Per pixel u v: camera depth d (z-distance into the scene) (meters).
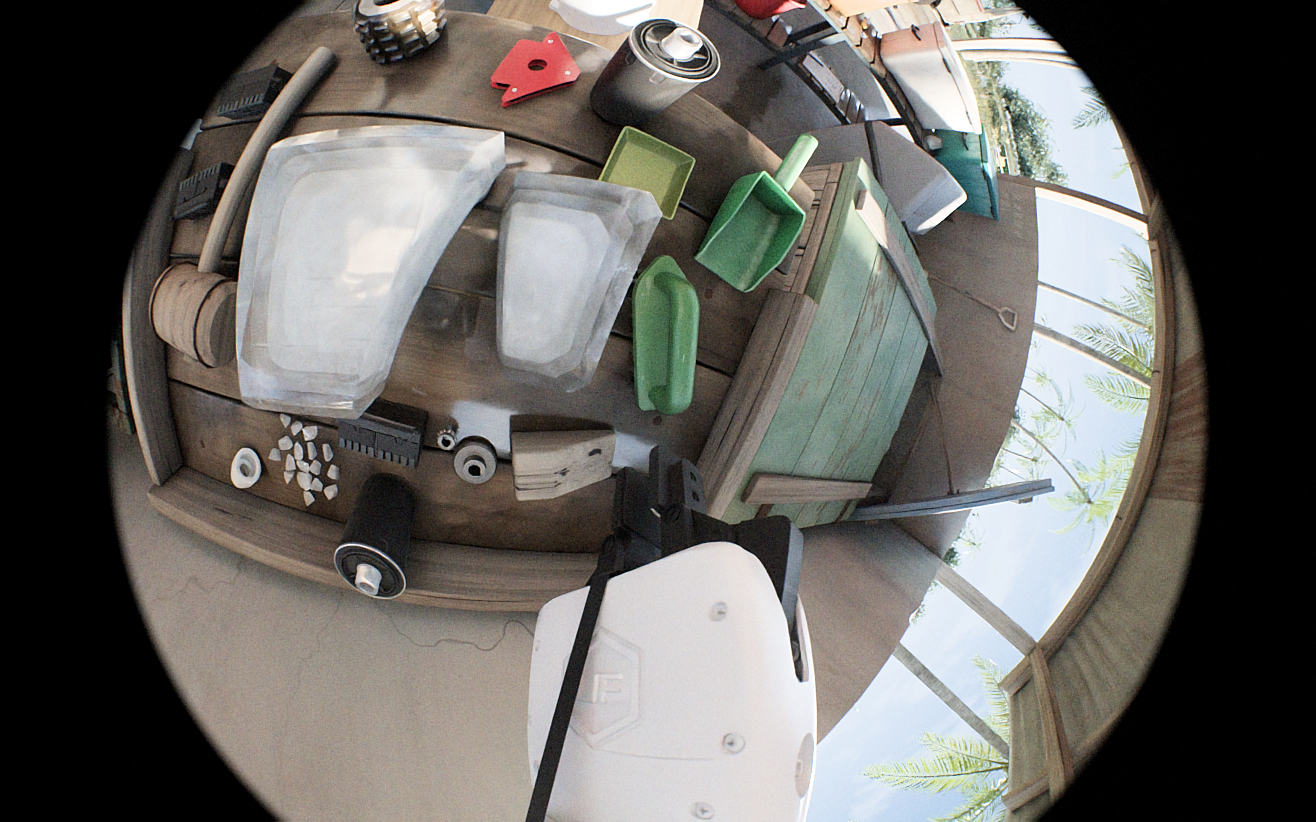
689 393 0.298
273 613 0.104
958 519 1.091
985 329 1.035
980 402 1.073
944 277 1.253
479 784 0.110
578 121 0.203
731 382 0.426
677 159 0.254
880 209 0.447
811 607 0.583
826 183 0.452
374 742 0.085
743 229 0.334
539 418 0.331
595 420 0.363
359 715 0.100
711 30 0.556
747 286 0.360
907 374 0.774
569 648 0.085
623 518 0.139
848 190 0.406
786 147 0.784
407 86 0.094
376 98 0.082
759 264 0.353
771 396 0.374
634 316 0.295
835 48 0.691
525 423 0.326
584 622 0.087
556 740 0.051
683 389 0.292
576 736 0.056
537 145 0.202
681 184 0.265
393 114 0.108
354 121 0.084
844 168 0.410
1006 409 0.921
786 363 0.363
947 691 2.359
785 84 0.813
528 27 0.106
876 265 0.503
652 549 0.144
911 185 0.490
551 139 0.204
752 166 0.299
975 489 1.038
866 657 0.434
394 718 0.127
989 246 0.914
